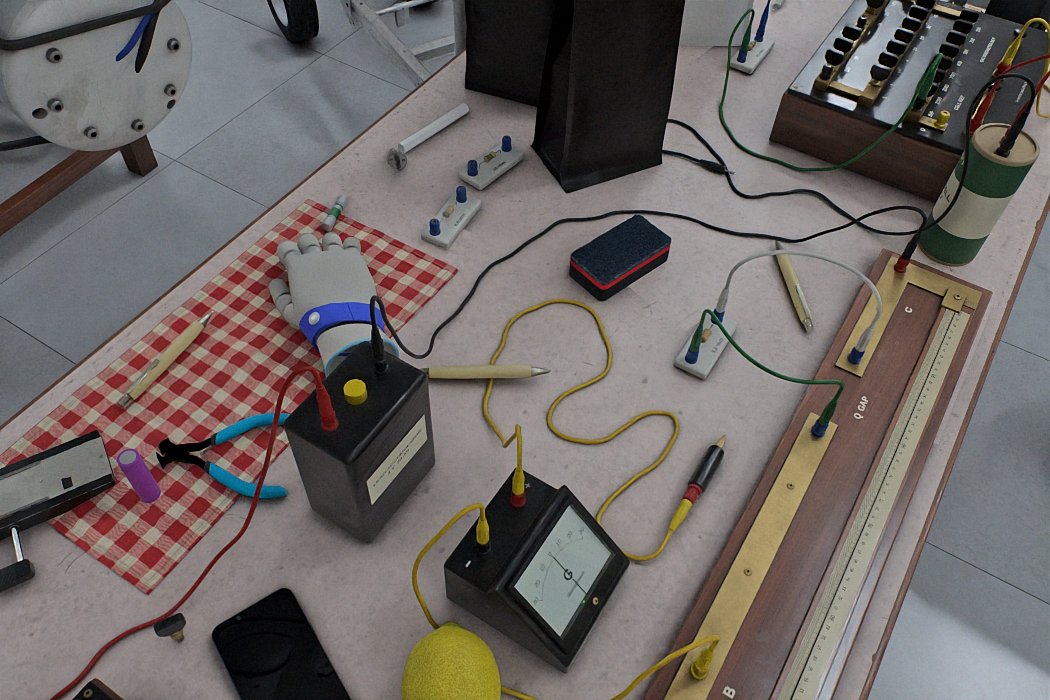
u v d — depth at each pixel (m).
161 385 0.876
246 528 0.716
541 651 0.698
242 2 2.794
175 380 0.880
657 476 0.828
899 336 0.920
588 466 0.833
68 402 0.860
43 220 2.152
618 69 0.976
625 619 0.740
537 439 0.850
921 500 0.820
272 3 2.635
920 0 1.166
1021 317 2.044
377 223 1.033
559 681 0.706
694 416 0.873
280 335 0.918
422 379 0.714
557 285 0.979
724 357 0.921
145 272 2.054
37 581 0.747
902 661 1.531
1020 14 1.258
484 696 0.639
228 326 0.925
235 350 0.901
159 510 0.790
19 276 2.034
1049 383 1.925
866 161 1.095
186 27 0.471
